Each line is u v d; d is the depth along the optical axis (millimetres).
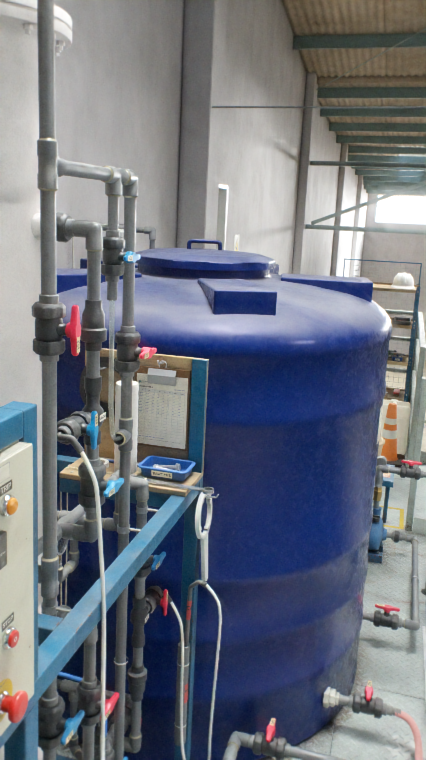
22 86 1287
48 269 1184
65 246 3215
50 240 1175
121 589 1431
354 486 2447
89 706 1559
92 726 1582
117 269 1436
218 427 2120
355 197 18521
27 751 1103
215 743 2378
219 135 4749
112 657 2341
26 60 1286
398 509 4595
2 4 1187
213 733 2368
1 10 1188
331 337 2196
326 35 7858
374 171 17491
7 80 1264
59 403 2248
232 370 2091
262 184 7187
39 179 1152
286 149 8270
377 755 2502
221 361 2079
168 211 4515
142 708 2351
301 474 2250
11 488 932
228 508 2190
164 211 4443
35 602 1072
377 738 2581
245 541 2229
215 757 2390
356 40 7787
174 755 2152
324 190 12105
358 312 2377
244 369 2097
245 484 2183
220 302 2120
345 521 2443
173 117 4427
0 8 1187
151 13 3917
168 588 2241
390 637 3196
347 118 11390
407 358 6994
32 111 1317
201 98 4486
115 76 3548
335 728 2619
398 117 11083
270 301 2154
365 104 10306
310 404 2204
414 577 3434
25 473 965
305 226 9571
